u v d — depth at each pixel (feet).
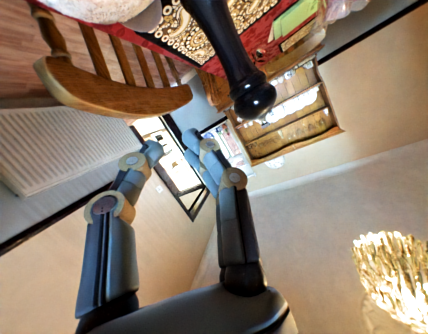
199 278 6.163
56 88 0.689
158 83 7.135
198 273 6.287
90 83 0.864
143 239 4.992
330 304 3.656
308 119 6.968
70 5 0.303
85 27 0.929
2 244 2.813
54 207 3.574
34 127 3.518
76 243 3.653
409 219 4.324
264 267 5.272
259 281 0.165
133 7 0.363
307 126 7.099
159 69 1.616
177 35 1.056
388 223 4.505
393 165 6.201
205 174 0.336
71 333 3.100
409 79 5.578
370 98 6.117
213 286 0.181
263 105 0.549
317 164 7.790
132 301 0.173
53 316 2.998
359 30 5.436
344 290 3.742
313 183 7.754
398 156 6.441
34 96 3.949
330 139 7.144
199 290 0.177
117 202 0.229
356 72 5.918
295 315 3.804
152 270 4.862
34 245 3.130
